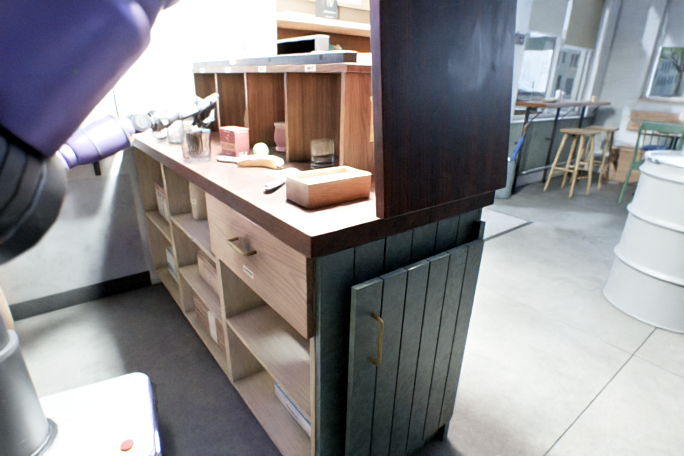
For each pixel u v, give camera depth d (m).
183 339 1.888
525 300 2.291
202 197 1.647
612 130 4.477
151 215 2.133
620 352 1.852
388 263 0.912
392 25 0.717
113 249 2.176
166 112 1.570
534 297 2.325
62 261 2.037
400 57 0.744
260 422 1.324
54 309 2.079
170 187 1.682
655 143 5.093
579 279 2.549
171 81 2.094
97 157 1.392
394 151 0.782
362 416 0.957
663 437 1.397
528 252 2.945
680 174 1.849
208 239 1.480
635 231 2.105
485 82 0.921
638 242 2.082
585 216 3.782
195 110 1.623
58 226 1.977
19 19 0.215
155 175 2.174
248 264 1.037
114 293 2.249
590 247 3.058
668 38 4.812
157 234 2.283
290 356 1.196
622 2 5.045
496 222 3.548
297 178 0.966
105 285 2.204
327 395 0.927
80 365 1.696
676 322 1.993
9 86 0.216
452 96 0.858
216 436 1.378
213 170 1.241
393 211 0.814
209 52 2.166
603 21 5.018
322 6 2.324
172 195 1.698
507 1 0.914
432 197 0.882
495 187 1.035
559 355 1.827
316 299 0.823
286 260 0.852
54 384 1.585
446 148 0.879
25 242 0.257
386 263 0.907
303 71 1.188
